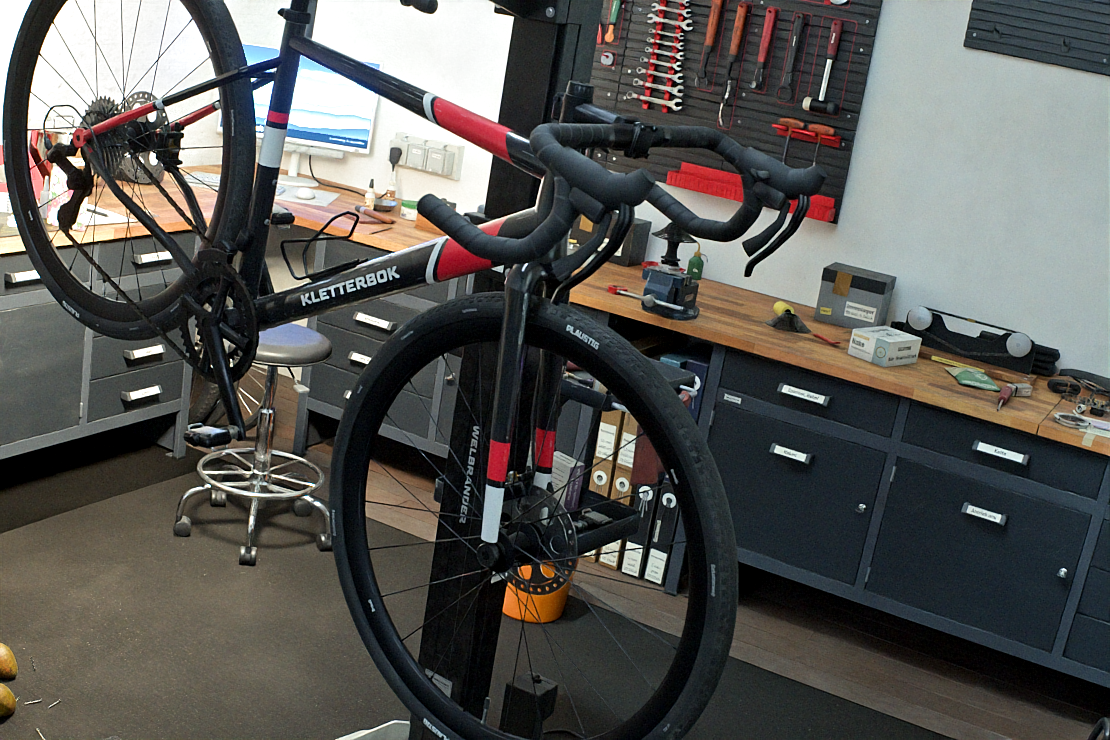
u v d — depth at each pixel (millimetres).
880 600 3971
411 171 5319
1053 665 3751
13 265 3855
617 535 2908
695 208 4782
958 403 3735
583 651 3848
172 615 3659
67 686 3229
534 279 1818
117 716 3147
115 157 2329
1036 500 3704
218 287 2189
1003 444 3724
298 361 3953
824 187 4516
